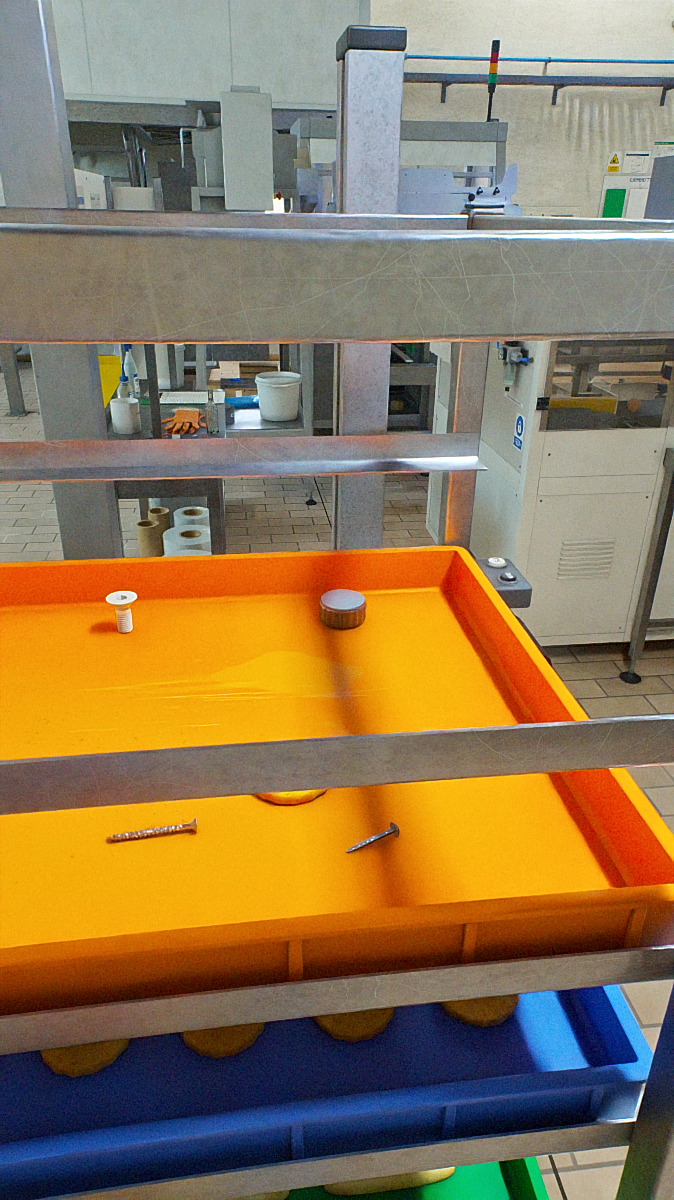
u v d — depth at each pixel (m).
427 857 0.423
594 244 0.194
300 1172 0.395
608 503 2.773
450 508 0.704
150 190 3.090
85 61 5.670
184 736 0.517
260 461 0.660
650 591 2.862
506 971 0.349
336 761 0.286
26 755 0.498
